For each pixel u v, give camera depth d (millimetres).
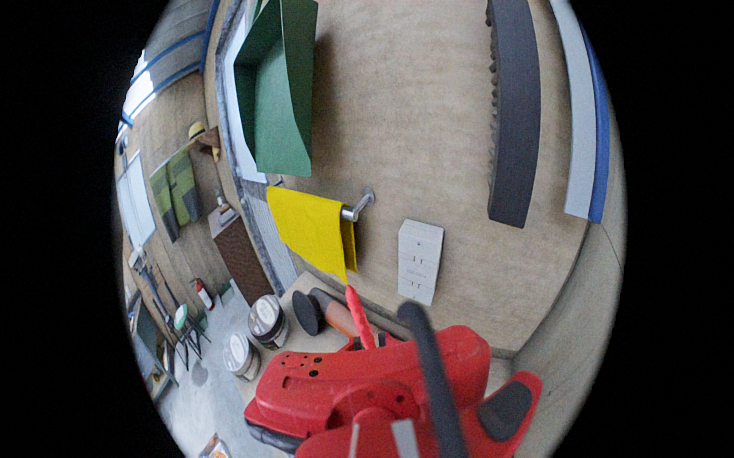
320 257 343
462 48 131
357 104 239
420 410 74
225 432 395
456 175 203
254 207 1026
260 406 63
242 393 260
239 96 259
